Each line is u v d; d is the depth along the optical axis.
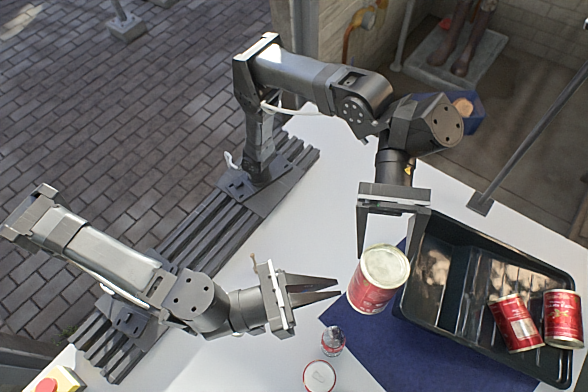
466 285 0.890
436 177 1.083
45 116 2.382
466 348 0.849
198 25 2.790
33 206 0.504
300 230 1.015
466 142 2.163
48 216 0.506
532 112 2.259
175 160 2.172
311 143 1.160
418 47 2.471
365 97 0.493
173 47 2.677
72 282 1.829
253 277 0.954
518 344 0.777
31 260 1.892
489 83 2.391
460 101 2.197
